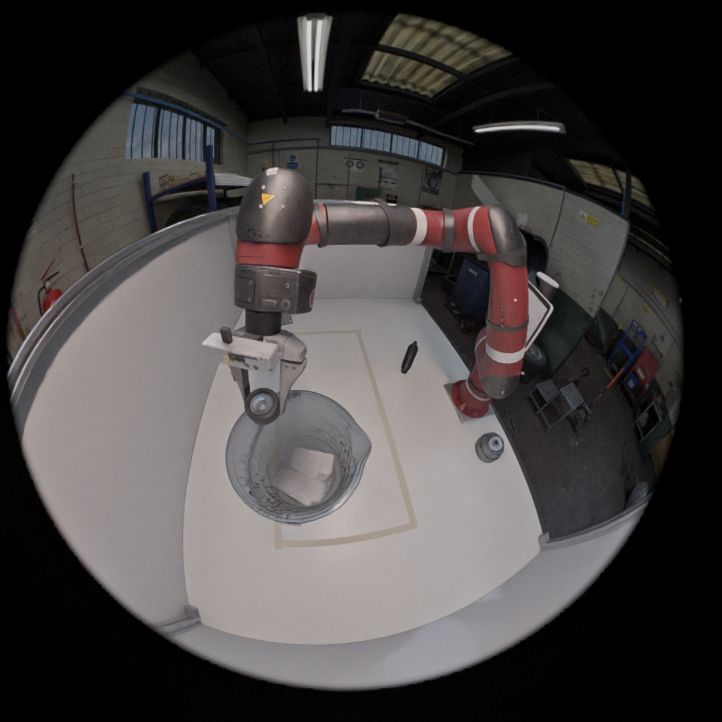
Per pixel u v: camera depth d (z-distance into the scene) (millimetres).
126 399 287
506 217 231
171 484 372
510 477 513
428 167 2704
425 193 3113
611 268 649
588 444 1036
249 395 296
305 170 2648
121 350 284
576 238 1022
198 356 678
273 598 235
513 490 470
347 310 1269
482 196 2379
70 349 124
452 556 340
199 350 688
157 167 625
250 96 1022
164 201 885
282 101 1345
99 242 411
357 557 368
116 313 263
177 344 539
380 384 849
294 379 267
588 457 918
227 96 813
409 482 547
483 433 672
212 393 738
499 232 245
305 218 193
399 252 1198
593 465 813
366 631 160
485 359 443
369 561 358
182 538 299
